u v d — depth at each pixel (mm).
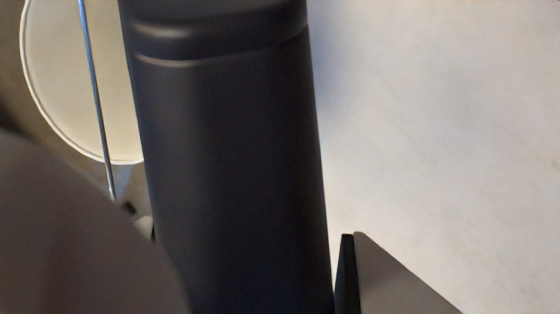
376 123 421
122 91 411
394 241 426
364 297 170
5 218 54
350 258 181
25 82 1704
